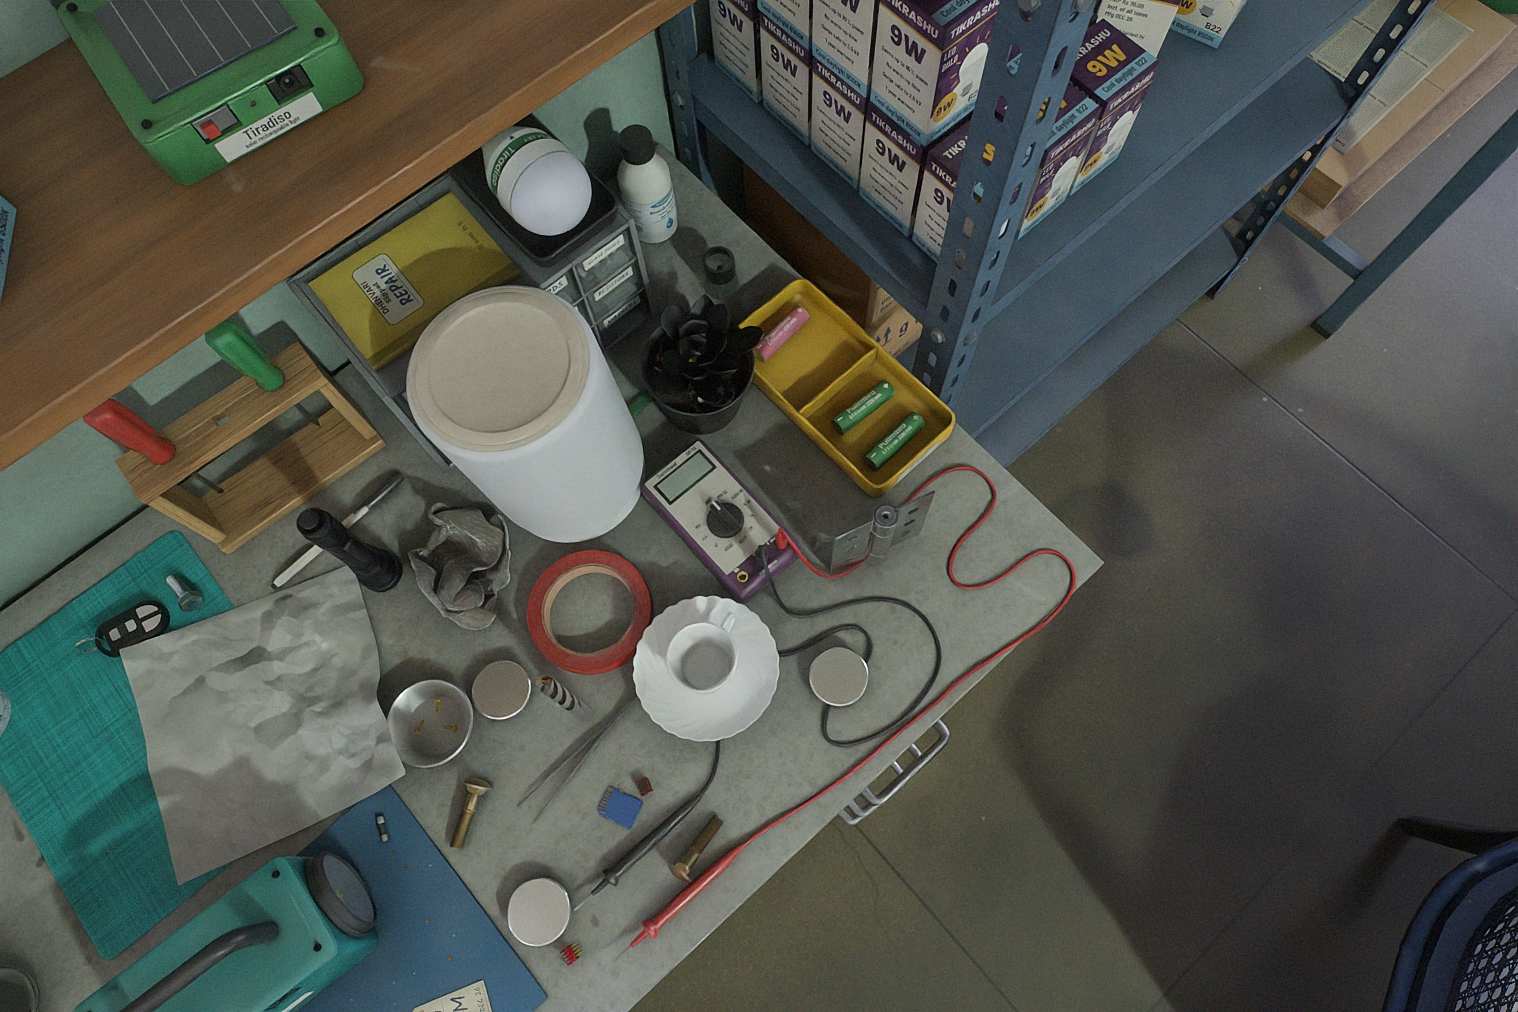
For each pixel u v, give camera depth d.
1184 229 1.310
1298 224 1.675
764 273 0.976
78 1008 0.686
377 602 0.869
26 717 0.840
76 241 0.539
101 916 0.783
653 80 0.973
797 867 1.498
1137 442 1.724
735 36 0.899
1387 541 1.650
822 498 0.892
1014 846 1.500
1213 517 1.673
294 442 0.912
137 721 0.836
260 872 0.713
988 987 1.434
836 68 0.804
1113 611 1.621
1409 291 1.814
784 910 1.477
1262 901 1.464
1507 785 1.510
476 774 0.816
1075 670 1.590
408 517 0.896
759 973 1.448
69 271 0.532
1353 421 1.727
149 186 0.551
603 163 1.012
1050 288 1.284
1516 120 1.292
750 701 0.817
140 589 0.877
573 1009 0.753
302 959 0.693
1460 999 1.089
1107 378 1.664
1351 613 1.609
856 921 1.469
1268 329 1.795
